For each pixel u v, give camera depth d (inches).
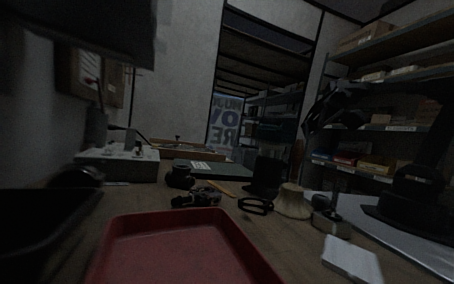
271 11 74.60
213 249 9.41
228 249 9.58
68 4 8.50
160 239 9.62
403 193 26.49
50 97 16.20
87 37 11.60
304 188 86.85
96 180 12.24
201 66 67.23
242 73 118.79
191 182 18.00
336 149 87.21
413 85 24.30
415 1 77.48
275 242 11.22
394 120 66.83
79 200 9.52
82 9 8.57
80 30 10.84
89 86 20.42
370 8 142.47
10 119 12.65
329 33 85.73
